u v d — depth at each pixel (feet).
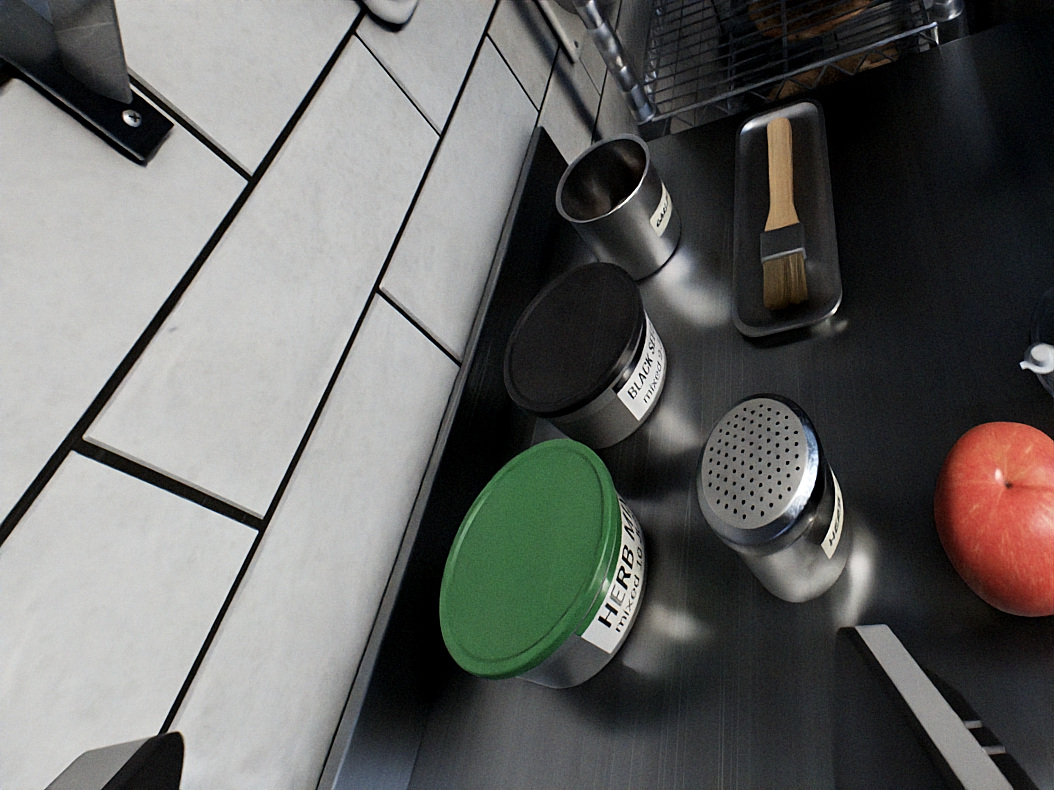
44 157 1.183
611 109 3.279
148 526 1.212
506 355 1.785
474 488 1.817
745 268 1.975
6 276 1.115
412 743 1.531
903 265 1.812
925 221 1.873
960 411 1.532
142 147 1.276
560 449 1.552
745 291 1.924
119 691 1.151
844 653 0.321
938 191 1.918
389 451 1.664
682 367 1.874
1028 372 1.532
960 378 1.576
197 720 1.237
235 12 1.531
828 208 1.973
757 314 1.871
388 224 1.791
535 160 2.403
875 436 1.565
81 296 1.187
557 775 1.413
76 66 1.198
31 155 1.170
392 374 1.711
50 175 1.184
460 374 1.880
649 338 1.788
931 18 2.376
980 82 2.111
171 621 1.221
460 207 2.070
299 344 1.504
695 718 1.376
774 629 1.411
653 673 1.450
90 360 1.181
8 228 1.128
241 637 1.313
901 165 2.026
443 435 1.771
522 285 2.181
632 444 1.787
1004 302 1.649
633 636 1.507
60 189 1.192
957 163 1.954
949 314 1.680
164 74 1.372
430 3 2.137
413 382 1.768
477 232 2.121
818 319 1.758
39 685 1.076
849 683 0.315
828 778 1.250
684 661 1.440
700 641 1.450
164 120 1.318
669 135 2.529
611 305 1.764
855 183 2.050
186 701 1.230
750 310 1.885
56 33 1.159
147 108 1.297
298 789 1.371
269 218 1.497
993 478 1.195
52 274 1.161
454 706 1.569
